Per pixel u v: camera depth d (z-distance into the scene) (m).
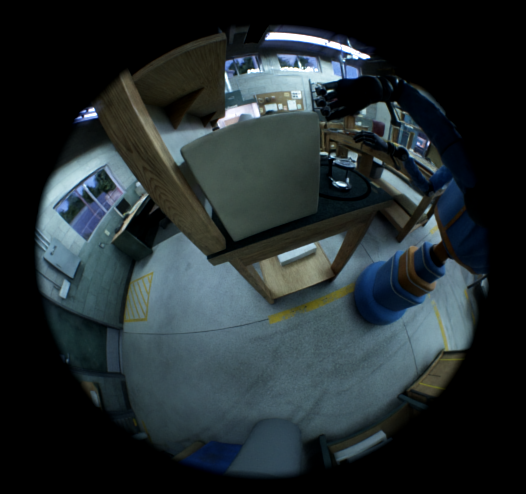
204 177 0.181
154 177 0.141
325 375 0.639
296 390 0.619
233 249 0.325
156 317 1.203
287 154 0.185
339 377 0.594
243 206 0.251
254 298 1.139
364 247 1.136
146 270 1.736
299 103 1.872
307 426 0.374
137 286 1.588
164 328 1.106
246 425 0.449
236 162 0.177
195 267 1.494
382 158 0.819
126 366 0.769
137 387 0.592
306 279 0.970
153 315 1.226
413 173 0.277
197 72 0.075
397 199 1.131
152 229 2.510
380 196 0.317
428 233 0.910
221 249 0.326
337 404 0.447
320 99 0.111
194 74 0.078
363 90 0.073
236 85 1.337
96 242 1.072
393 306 0.579
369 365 0.561
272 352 0.846
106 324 0.872
